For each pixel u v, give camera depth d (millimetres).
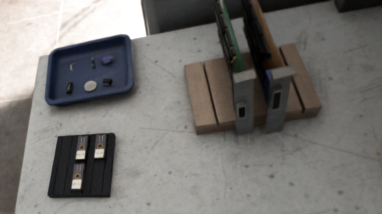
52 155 469
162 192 398
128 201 405
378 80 390
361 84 394
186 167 405
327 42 433
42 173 459
